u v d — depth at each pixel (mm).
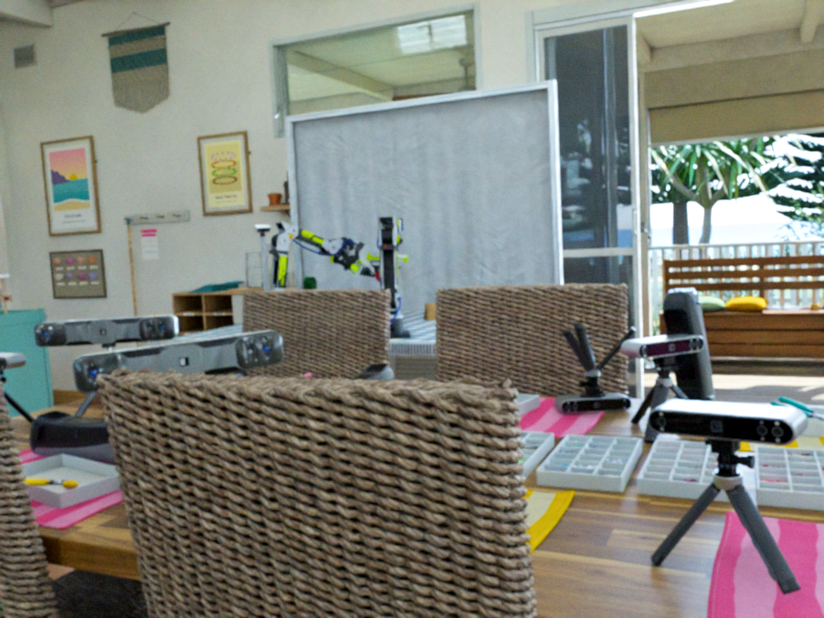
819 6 4887
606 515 997
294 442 698
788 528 920
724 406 819
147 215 5256
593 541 917
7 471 950
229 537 770
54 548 1023
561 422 1489
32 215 5750
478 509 655
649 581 806
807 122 5968
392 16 4367
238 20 4803
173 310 4862
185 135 5072
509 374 1830
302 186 4111
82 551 1001
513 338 1825
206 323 4773
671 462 1149
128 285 5424
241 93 4852
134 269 5384
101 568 989
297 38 4636
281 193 4807
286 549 739
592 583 808
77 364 1064
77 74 5412
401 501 682
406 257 3323
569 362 1769
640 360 4010
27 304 5876
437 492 666
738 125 6173
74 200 5535
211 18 4886
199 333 3391
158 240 5265
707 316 5915
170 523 810
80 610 1416
